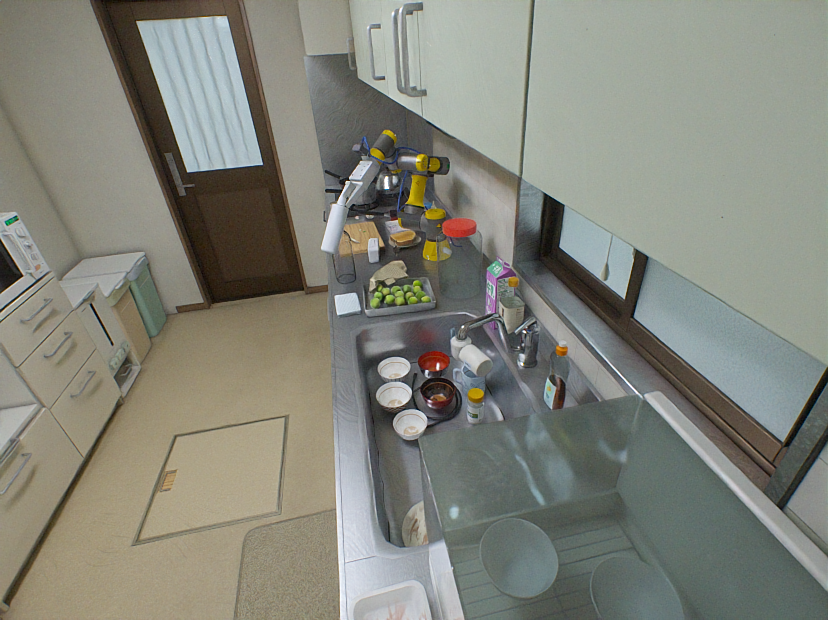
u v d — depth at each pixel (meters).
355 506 0.887
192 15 2.500
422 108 0.763
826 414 0.503
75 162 2.671
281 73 2.644
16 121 2.508
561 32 0.294
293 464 2.018
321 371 2.597
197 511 1.837
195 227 3.116
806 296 0.160
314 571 1.588
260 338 2.943
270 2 2.457
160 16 2.474
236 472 1.999
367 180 1.566
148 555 1.685
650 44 0.217
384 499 1.092
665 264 0.230
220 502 1.868
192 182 2.958
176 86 2.672
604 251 1.098
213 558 1.659
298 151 2.892
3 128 2.440
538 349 1.290
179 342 2.961
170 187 2.923
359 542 0.821
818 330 0.158
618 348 0.980
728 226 0.188
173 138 2.801
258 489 1.913
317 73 2.678
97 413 2.179
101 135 2.625
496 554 0.670
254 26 2.499
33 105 2.485
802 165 0.155
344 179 2.835
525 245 1.364
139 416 2.358
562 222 1.288
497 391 1.344
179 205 3.018
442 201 2.289
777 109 0.160
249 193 3.078
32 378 1.794
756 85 0.167
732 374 0.736
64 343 2.018
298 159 2.918
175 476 2.000
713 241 0.197
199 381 2.586
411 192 1.869
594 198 0.285
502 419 1.301
